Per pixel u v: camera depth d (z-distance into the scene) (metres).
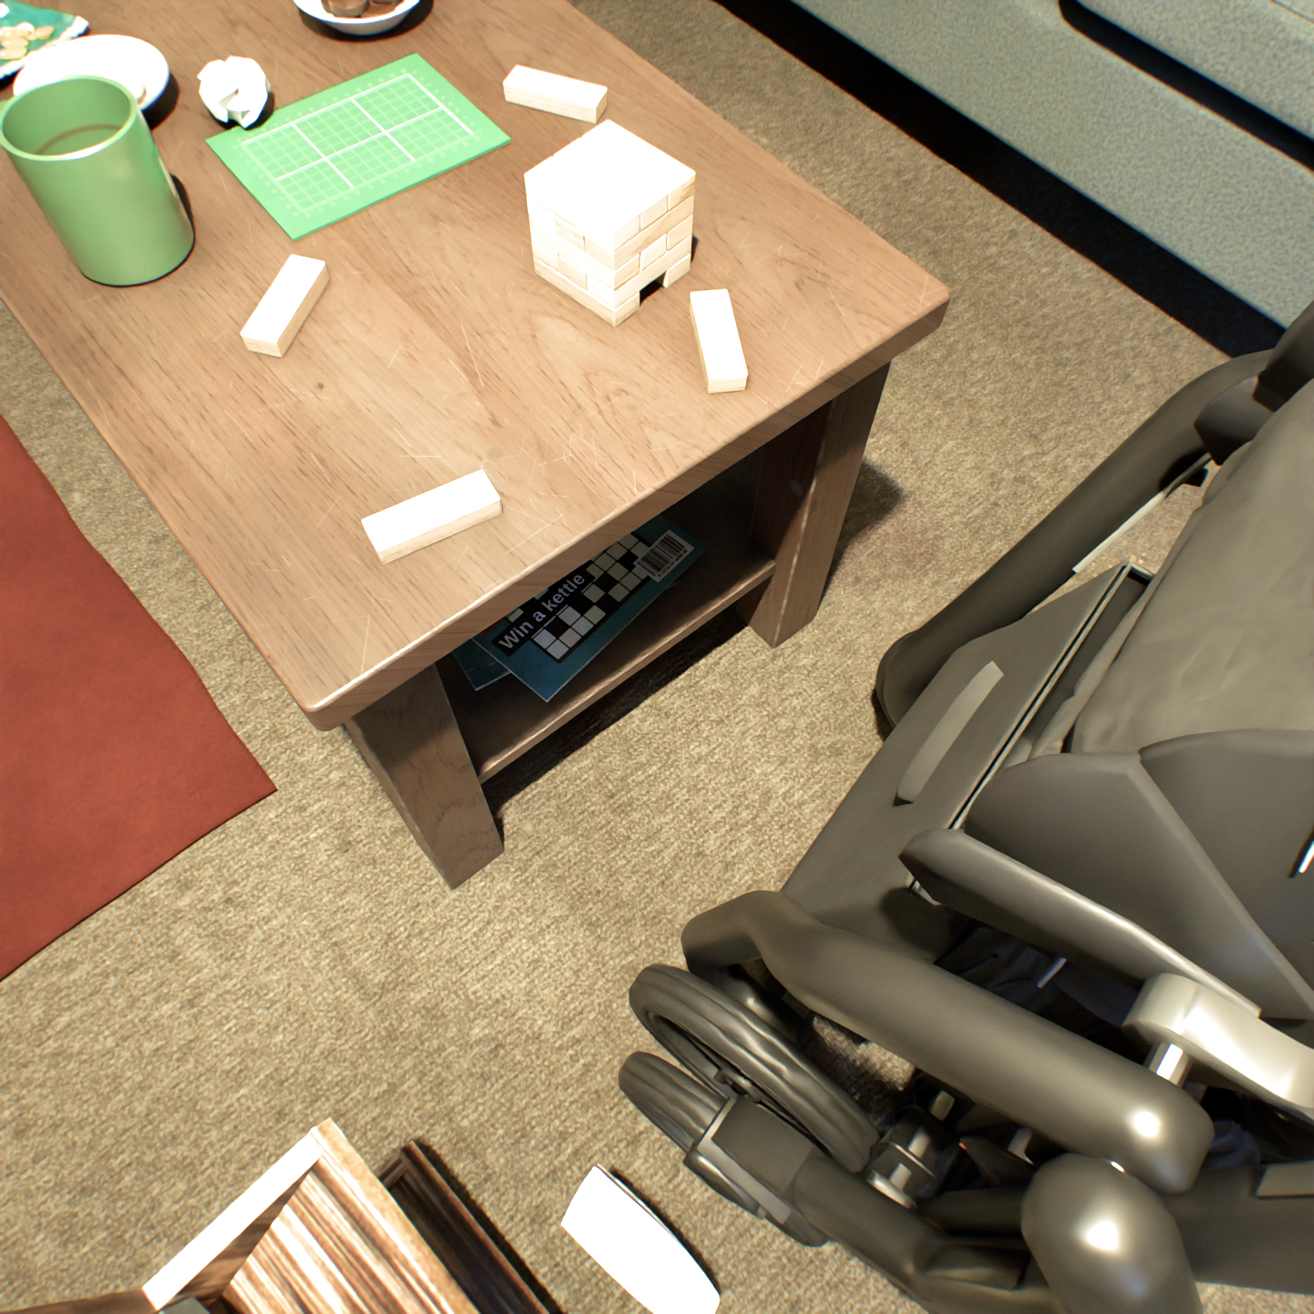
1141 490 0.588
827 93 1.502
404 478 0.602
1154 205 1.125
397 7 0.815
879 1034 0.361
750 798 0.977
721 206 0.721
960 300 1.302
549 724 0.857
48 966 0.891
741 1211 0.811
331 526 0.584
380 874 0.935
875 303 0.678
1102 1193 0.272
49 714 0.998
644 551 0.927
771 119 1.471
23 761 0.974
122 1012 0.874
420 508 0.573
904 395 1.224
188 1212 0.804
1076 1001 0.483
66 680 1.016
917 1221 0.550
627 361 0.649
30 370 1.218
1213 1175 0.297
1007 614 0.689
